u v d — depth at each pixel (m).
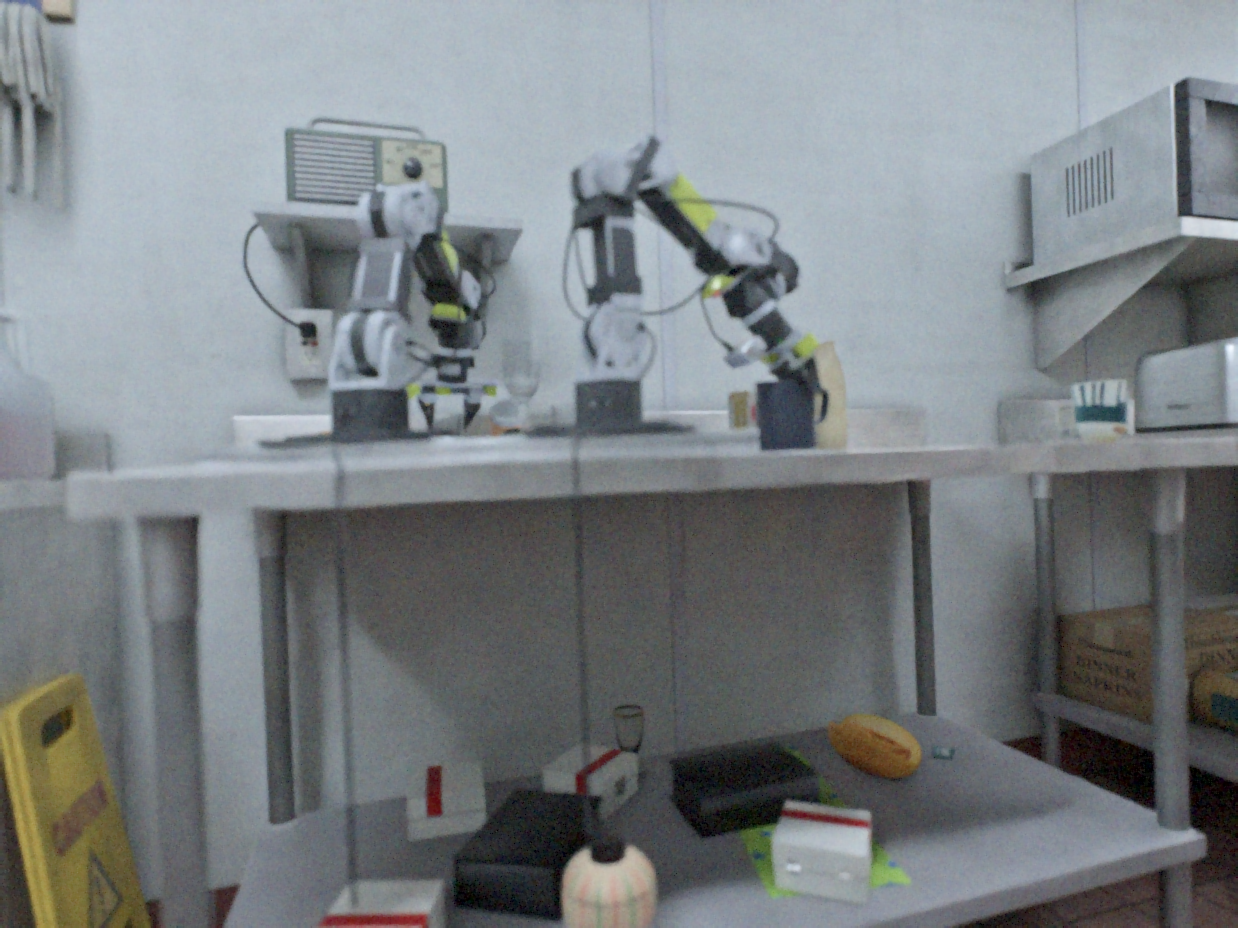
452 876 1.075
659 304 1.560
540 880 0.970
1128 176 1.581
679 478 0.812
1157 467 1.032
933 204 1.777
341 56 1.369
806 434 1.040
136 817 1.265
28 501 0.976
